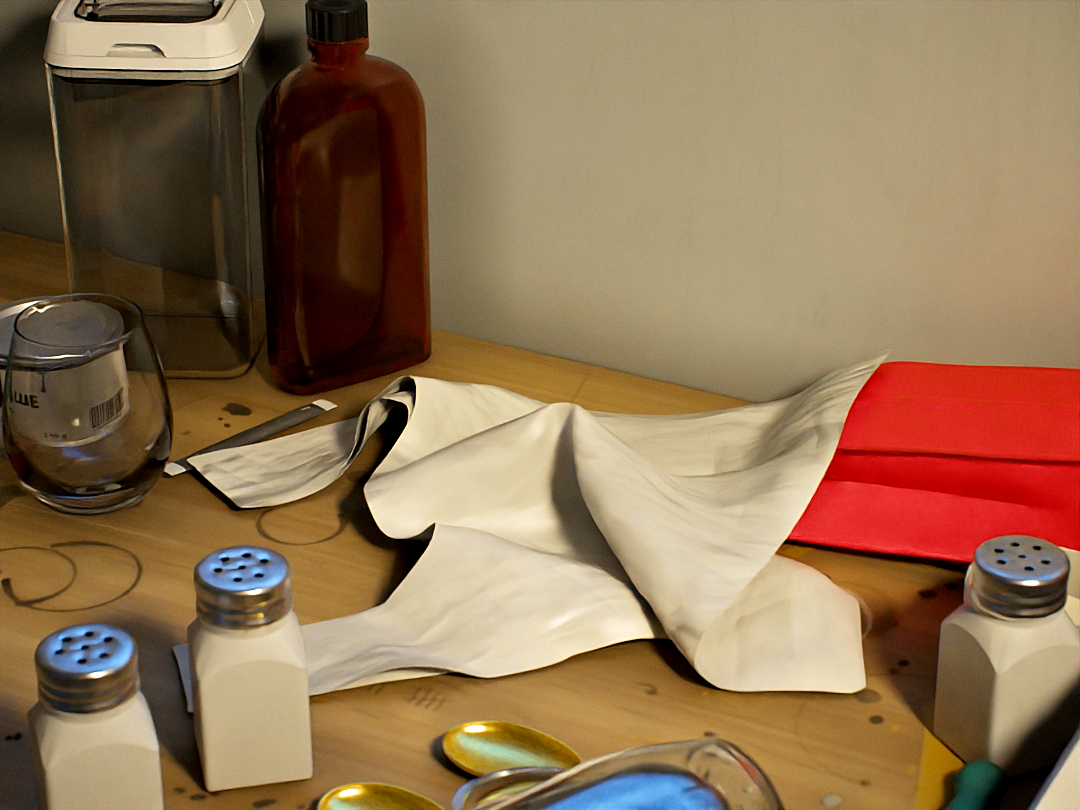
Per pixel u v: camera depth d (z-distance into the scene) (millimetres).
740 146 1409
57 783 1067
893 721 1195
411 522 1316
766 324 1447
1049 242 1349
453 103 1482
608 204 1462
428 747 1178
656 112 1425
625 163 1447
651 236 1458
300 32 1511
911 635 1258
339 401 1469
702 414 1415
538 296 1509
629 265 1472
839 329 1427
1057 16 1298
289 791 1149
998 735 1138
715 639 1239
